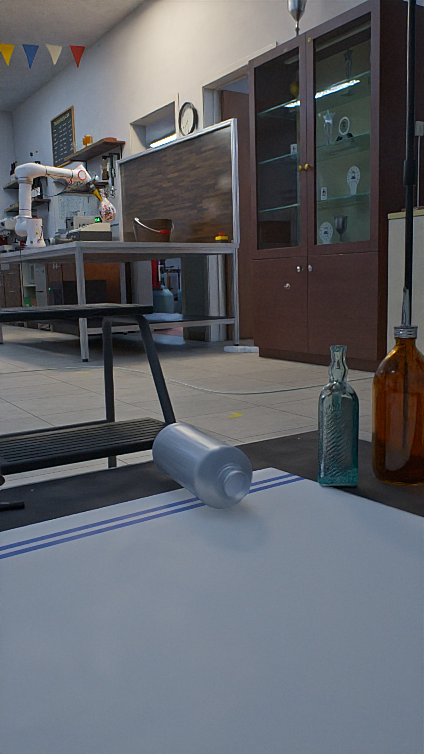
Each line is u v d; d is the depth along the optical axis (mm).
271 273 4068
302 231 3781
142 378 3495
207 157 5102
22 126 9080
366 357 3457
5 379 3599
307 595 633
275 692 485
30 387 3291
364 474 1021
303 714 459
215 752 424
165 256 5706
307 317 3825
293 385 3130
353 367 3604
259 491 948
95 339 6034
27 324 7981
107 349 1548
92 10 5991
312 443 1222
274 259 4028
